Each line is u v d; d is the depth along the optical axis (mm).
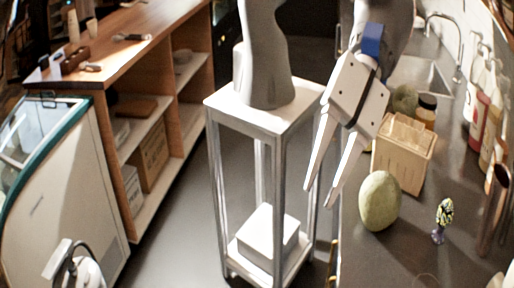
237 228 2033
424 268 604
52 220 1137
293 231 1638
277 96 1241
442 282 566
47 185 1106
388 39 546
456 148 911
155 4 2463
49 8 5513
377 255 649
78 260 1021
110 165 1589
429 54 1537
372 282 600
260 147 1706
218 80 2960
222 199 1526
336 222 1404
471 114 946
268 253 1542
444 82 1280
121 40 1800
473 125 878
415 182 757
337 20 4510
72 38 1875
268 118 1202
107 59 1572
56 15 5809
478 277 539
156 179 2184
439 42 1710
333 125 535
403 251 647
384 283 594
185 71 2484
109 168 1600
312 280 1718
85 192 1368
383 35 545
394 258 637
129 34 1780
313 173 515
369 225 680
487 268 543
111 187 1576
